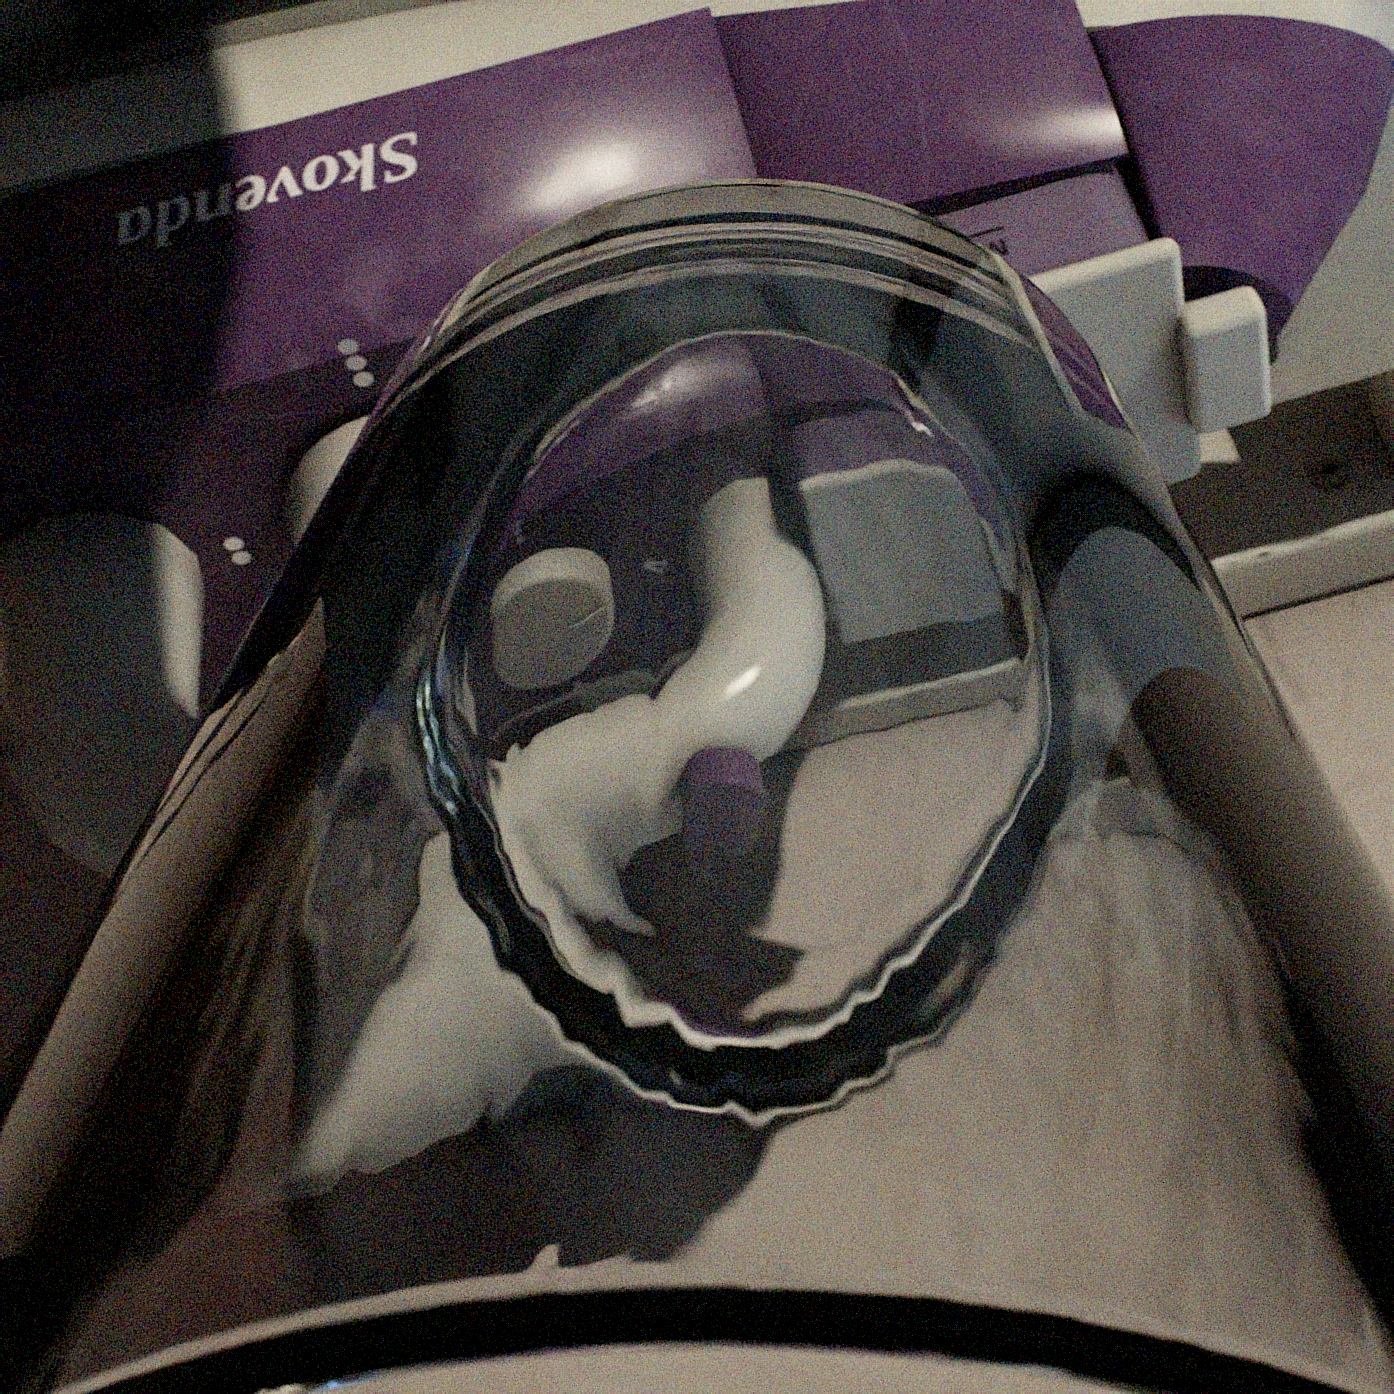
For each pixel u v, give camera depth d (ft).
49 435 1.232
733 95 1.207
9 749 1.220
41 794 1.197
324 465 1.248
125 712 1.198
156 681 1.228
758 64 1.230
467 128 1.225
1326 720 1.839
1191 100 1.255
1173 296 1.192
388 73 1.258
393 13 1.292
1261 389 1.233
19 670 1.227
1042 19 1.245
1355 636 1.879
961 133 1.221
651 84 1.218
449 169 1.215
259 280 1.216
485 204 1.209
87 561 1.256
